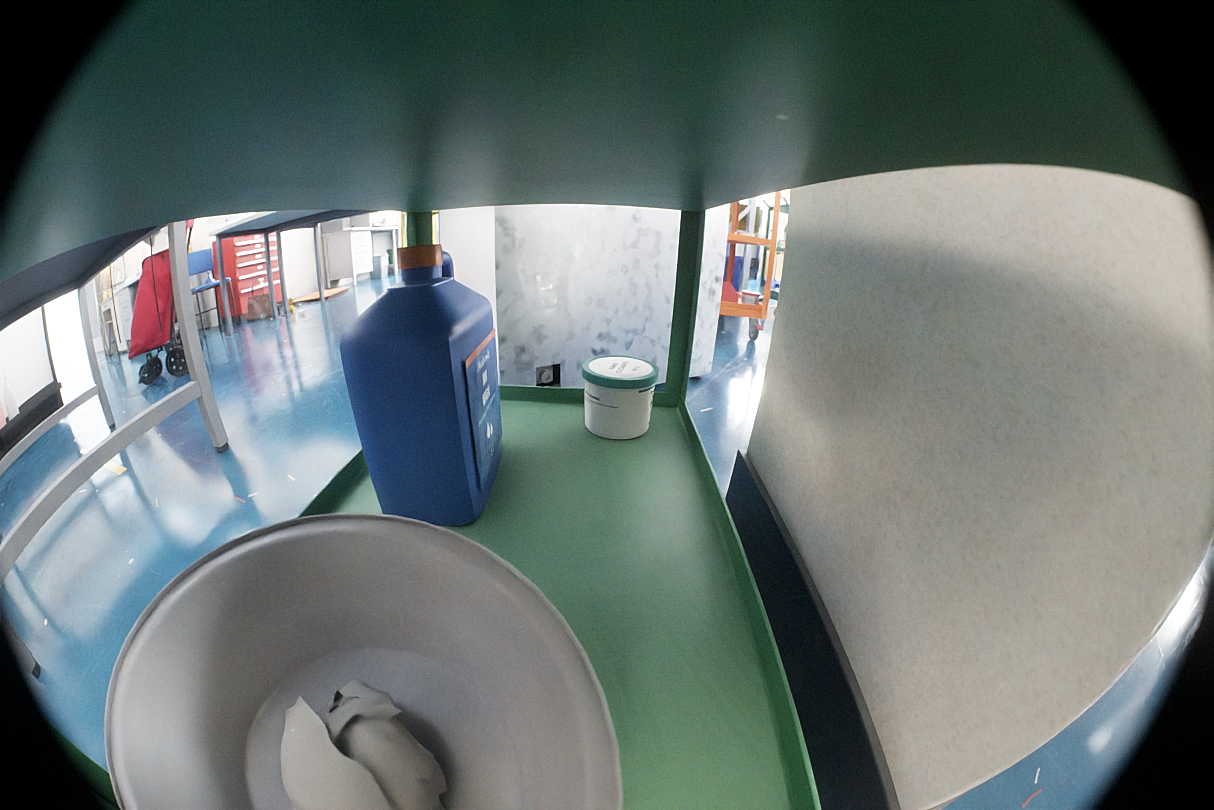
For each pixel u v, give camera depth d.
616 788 0.106
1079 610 0.068
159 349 1.276
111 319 2.031
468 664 0.227
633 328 1.055
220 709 0.121
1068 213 0.078
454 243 1.057
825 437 0.395
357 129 0.114
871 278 0.302
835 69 0.060
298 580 0.214
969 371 0.188
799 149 0.140
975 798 0.124
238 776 0.093
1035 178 0.094
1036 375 0.127
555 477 0.483
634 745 0.195
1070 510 0.094
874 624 0.260
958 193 0.169
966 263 0.179
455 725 0.196
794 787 0.149
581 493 0.455
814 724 0.285
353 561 0.232
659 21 0.056
